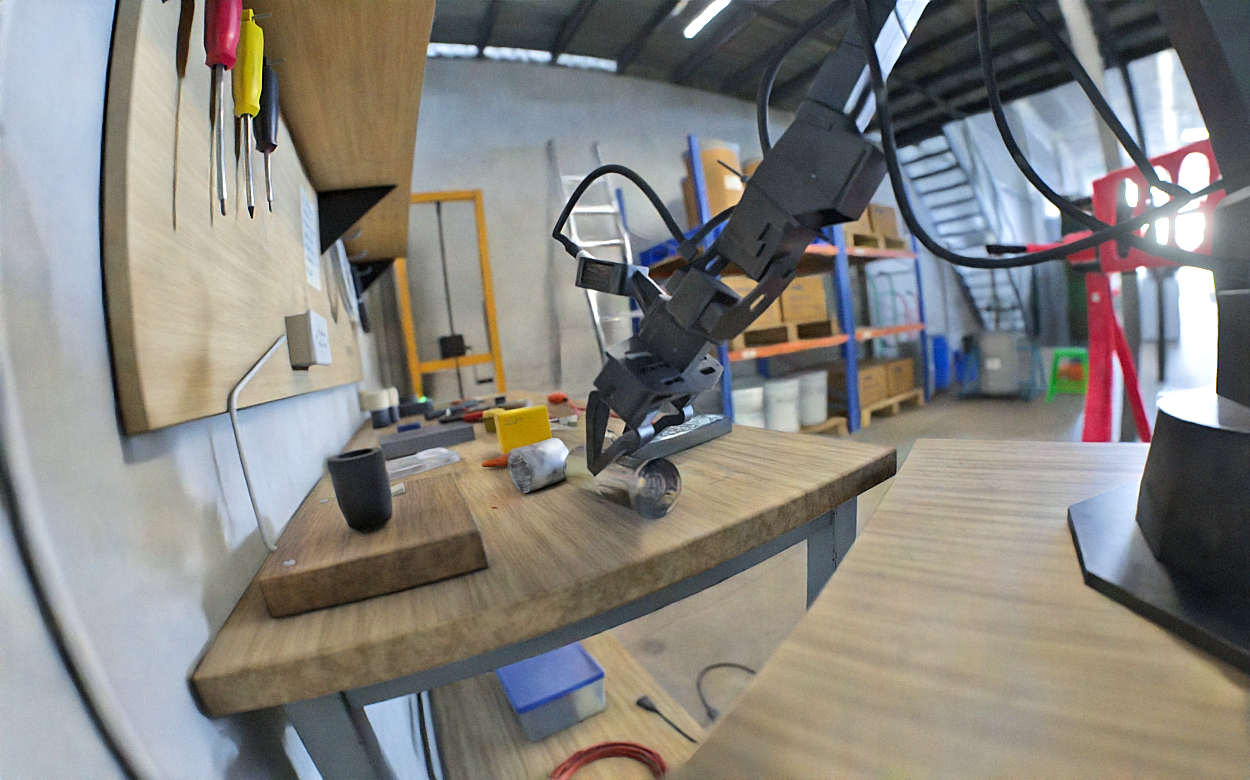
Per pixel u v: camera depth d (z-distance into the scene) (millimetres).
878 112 210
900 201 230
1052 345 6245
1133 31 2074
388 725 560
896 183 226
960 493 289
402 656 214
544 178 3203
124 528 149
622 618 315
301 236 620
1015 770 88
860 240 3591
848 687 146
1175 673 89
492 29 2569
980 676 129
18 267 98
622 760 706
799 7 2683
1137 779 67
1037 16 170
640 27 2933
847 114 225
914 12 196
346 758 222
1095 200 719
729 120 3973
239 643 194
